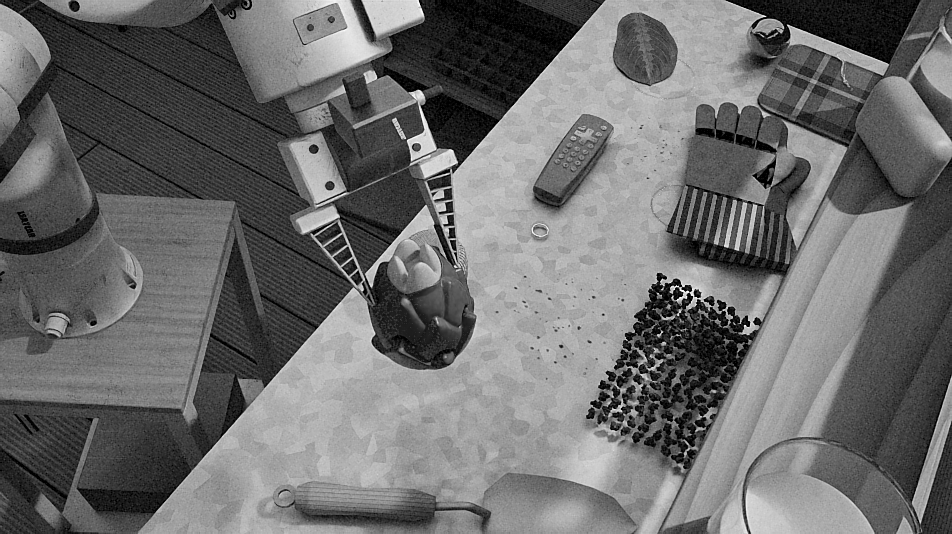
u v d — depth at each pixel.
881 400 0.517
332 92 0.551
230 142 2.281
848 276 0.572
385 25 0.540
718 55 1.228
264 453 0.834
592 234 1.019
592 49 1.222
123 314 1.146
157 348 1.124
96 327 1.128
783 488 0.422
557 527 0.800
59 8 0.506
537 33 2.293
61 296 1.080
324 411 0.864
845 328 0.547
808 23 1.863
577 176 1.045
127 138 2.271
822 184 1.088
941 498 0.458
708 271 0.995
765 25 1.182
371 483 0.822
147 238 1.229
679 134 1.128
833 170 1.103
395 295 0.597
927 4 0.758
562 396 0.888
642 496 0.828
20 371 1.093
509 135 1.110
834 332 0.544
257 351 1.574
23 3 2.576
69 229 1.008
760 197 1.033
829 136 1.137
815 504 0.418
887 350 0.538
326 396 0.874
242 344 1.917
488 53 2.205
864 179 0.626
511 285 0.969
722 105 1.127
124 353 1.117
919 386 0.524
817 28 1.860
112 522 1.517
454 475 0.831
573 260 0.995
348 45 0.533
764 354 0.532
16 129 0.856
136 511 1.523
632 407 0.870
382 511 0.781
